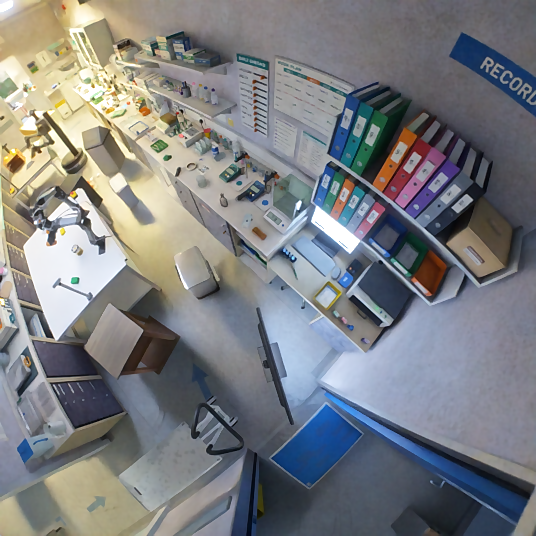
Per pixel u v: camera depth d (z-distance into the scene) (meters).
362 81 0.777
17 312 1.378
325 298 1.629
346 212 1.140
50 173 3.209
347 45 0.673
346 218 1.175
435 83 0.558
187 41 1.058
